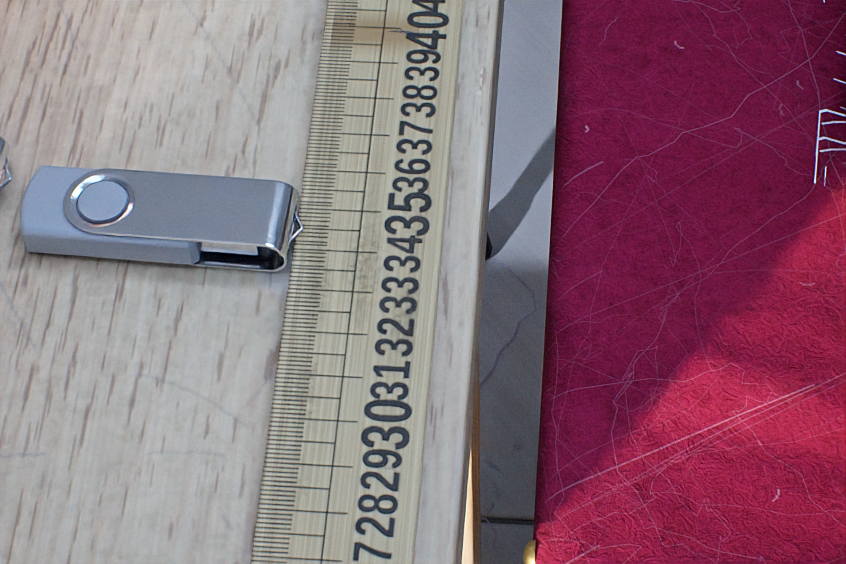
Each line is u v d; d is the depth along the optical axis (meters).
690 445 0.406
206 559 0.399
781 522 0.396
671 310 0.424
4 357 0.426
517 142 1.419
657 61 0.461
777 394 0.412
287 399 0.413
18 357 0.426
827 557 0.392
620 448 0.407
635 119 0.452
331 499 0.400
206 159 0.453
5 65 0.471
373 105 0.454
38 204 0.437
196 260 0.435
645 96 0.456
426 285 0.427
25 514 0.406
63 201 0.436
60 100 0.464
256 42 0.472
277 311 0.431
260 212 0.432
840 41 0.463
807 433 0.407
